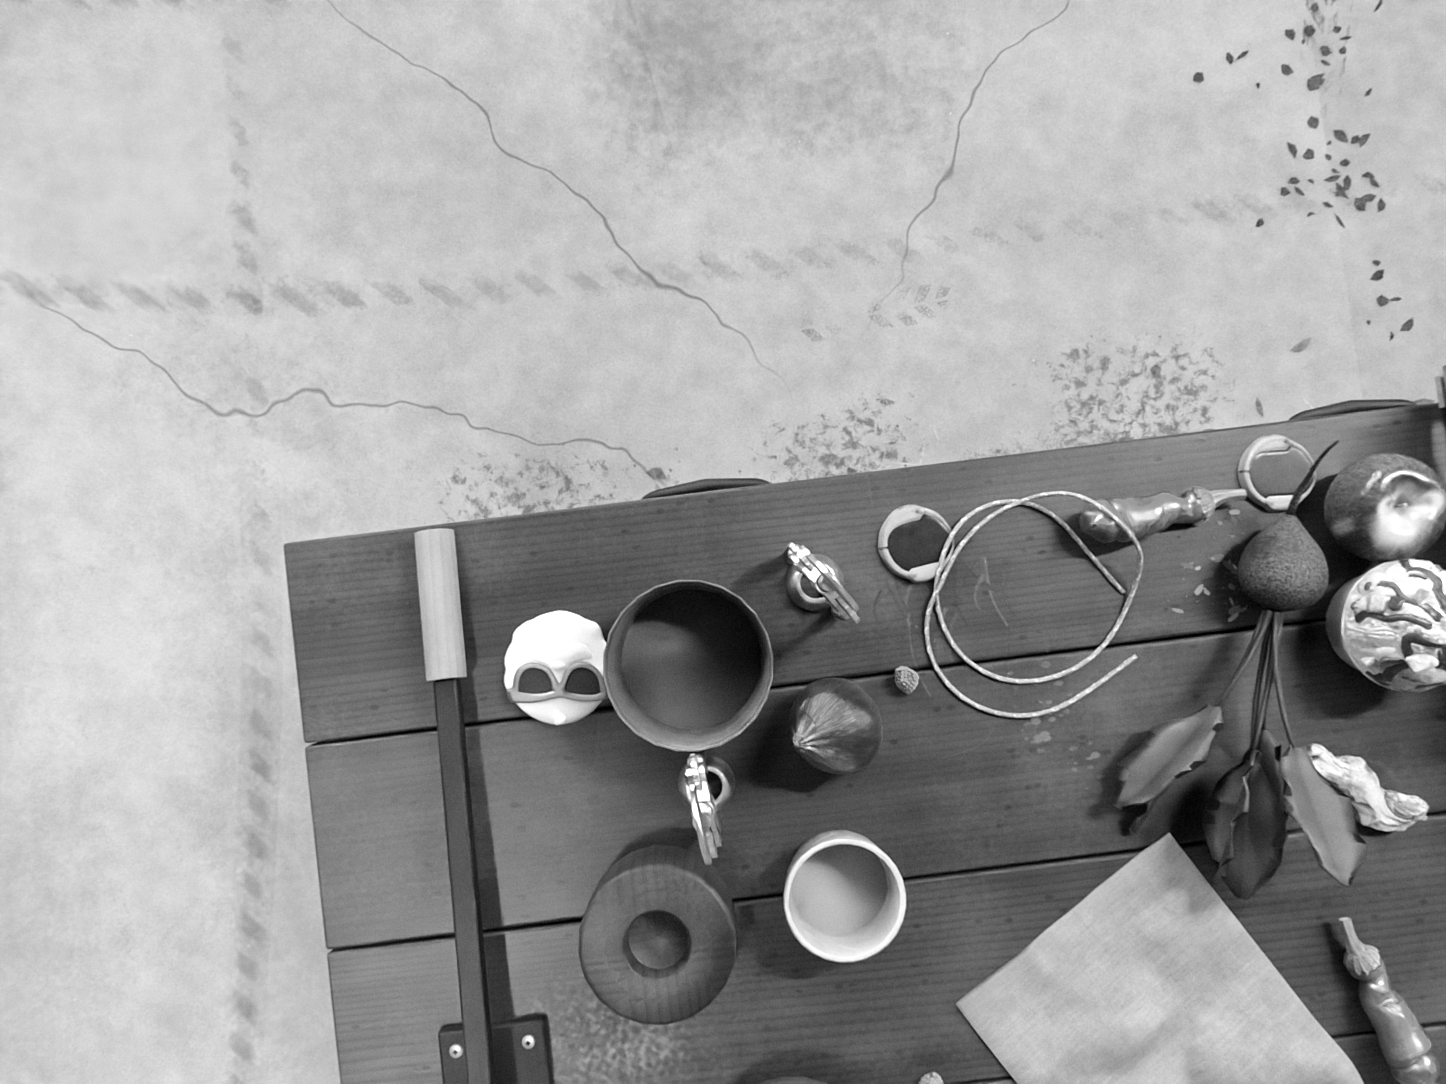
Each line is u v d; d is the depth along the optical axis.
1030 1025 0.912
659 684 0.923
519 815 0.921
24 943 1.755
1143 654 0.926
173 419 1.786
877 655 0.926
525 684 0.914
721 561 0.929
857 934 0.905
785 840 0.920
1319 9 1.813
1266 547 0.882
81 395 1.787
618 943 0.850
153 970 1.754
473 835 0.884
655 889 0.852
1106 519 0.889
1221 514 0.931
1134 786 0.896
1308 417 1.023
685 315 1.793
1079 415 1.788
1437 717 0.925
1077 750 0.923
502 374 1.789
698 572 0.928
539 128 1.804
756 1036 0.914
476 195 1.800
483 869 0.919
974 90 1.808
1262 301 1.795
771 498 0.931
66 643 1.773
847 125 1.805
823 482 0.931
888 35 1.811
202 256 1.796
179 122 1.804
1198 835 0.921
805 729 0.859
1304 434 0.933
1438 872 0.920
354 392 1.788
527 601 0.927
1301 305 1.795
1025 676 0.926
